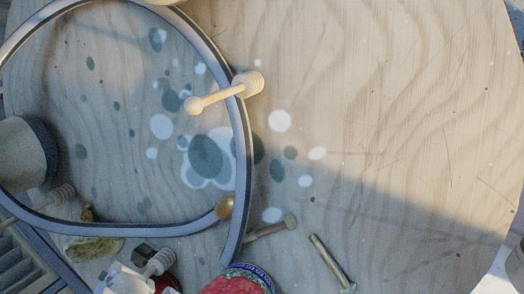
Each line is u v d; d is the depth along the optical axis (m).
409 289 0.356
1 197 0.373
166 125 0.398
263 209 0.387
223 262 0.399
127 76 0.398
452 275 0.338
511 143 0.291
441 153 0.312
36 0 0.413
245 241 0.396
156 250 0.454
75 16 0.400
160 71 0.383
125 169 0.435
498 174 0.301
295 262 0.391
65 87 0.432
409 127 0.315
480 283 0.727
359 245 0.361
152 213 0.440
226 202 0.375
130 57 0.390
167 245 0.446
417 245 0.341
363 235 0.357
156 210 0.436
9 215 0.752
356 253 0.365
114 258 0.484
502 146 0.294
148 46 0.379
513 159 0.294
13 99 0.470
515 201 0.302
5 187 0.396
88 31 0.399
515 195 0.301
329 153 0.346
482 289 0.728
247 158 0.340
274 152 0.364
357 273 0.370
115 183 0.446
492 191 0.306
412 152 0.320
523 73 0.275
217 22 0.347
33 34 0.428
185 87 0.378
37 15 0.378
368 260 0.362
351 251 0.366
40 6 0.413
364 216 0.351
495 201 0.308
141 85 0.395
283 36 0.330
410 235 0.341
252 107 0.359
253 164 0.347
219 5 0.342
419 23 0.291
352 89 0.323
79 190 0.471
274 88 0.346
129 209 0.450
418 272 0.348
